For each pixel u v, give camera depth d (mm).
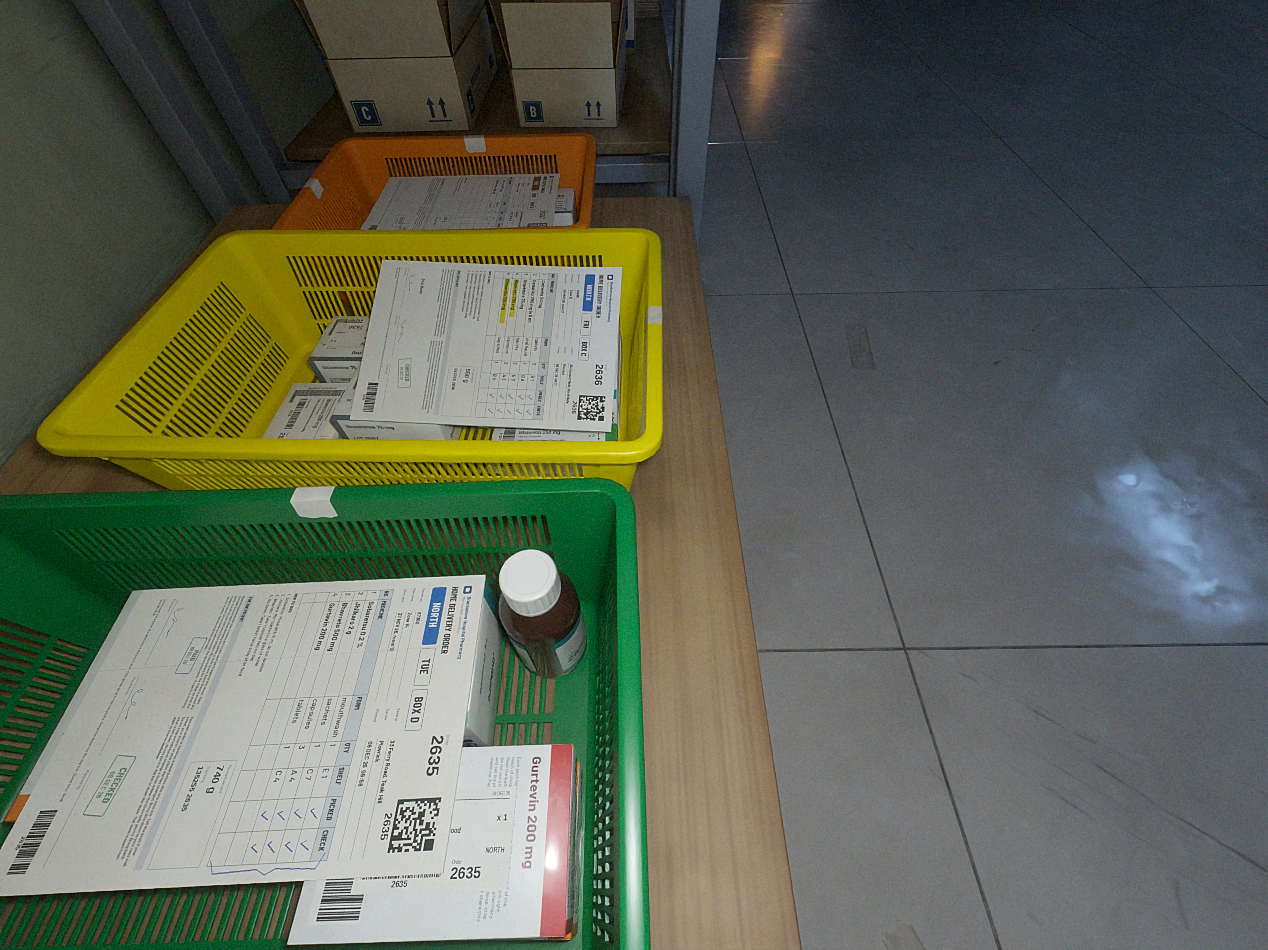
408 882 244
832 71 1564
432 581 333
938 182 1145
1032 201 1090
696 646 372
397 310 458
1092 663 534
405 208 618
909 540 622
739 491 667
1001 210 1070
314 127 928
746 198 1115
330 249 494
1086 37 1717
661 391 358
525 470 365
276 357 563
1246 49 1624
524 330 452
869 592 584
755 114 1382
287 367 541
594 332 450
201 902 288
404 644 310
